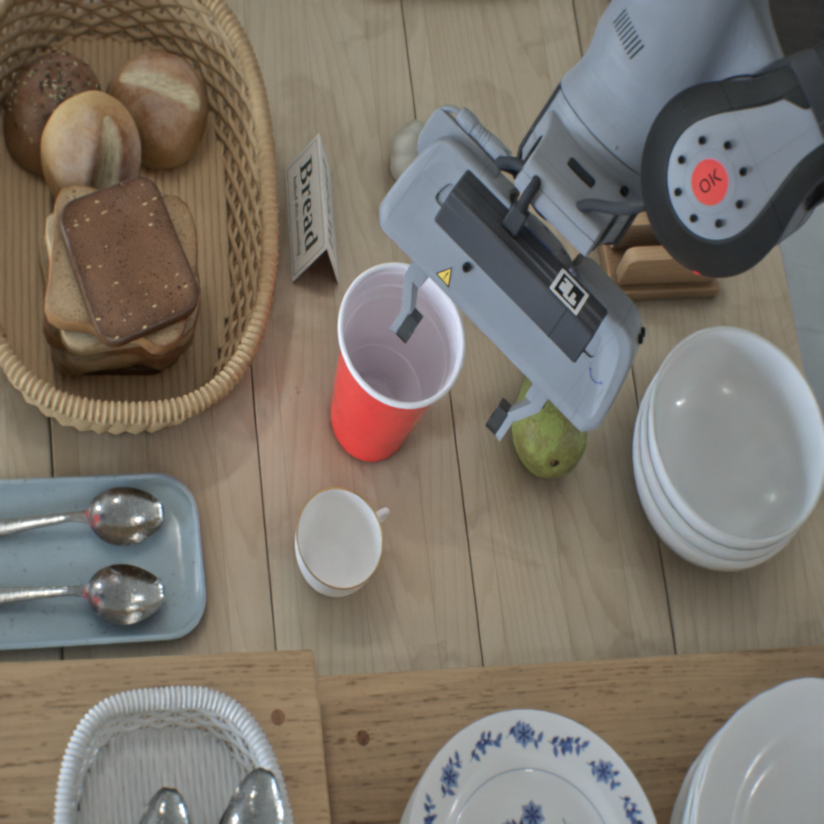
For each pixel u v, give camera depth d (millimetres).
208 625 1517
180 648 1505
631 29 1355
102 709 1327
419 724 1461
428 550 1582
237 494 1560
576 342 1373
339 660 1532
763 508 1609
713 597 1627
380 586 1562
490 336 1450
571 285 1380
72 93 1586
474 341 1657
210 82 1664
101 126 1547
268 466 1575
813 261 1902
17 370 1477
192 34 1660
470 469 1615
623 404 1670
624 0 1365
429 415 1624
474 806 1404
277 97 1695
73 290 1497
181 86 1615
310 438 1592
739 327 1725
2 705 1345
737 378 1632
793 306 1878
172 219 1538
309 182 1636
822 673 1554
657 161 1282
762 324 1731
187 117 1613
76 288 1498
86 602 1495
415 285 1472
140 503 1526
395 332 1476
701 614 1619
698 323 1716
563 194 1343
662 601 1615
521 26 1781
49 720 1350
